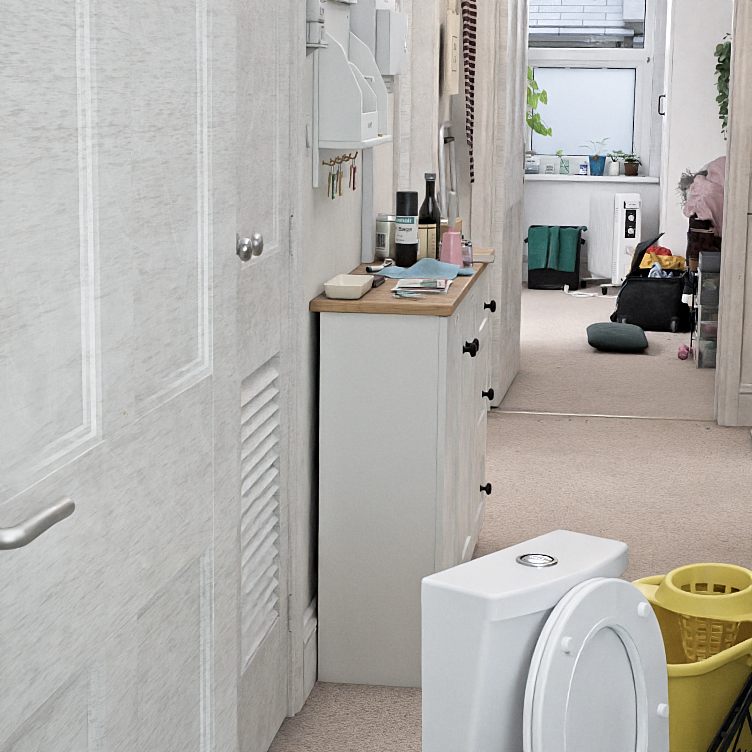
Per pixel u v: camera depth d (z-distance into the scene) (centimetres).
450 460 396.2
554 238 1075.8
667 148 991.9
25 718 146.8
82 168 157.5
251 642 330.7
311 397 379.0
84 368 160.6
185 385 191.1
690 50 981.1
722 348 670.4
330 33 379.1
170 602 192.4
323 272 388.7
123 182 166.5
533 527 519.7
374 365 372.5
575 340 884.2
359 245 441.2
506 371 729.5
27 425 147.6
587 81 1121.9
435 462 374.2
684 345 841.2
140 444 175.2
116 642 170.4
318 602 383.4
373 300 372.8
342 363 373.4
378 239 449.6
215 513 205.3
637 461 609.9
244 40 305.6
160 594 185.4
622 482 578.3
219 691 210.7
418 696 378.1
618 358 829.9
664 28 1090.9
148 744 186.5
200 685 206.2
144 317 178.6
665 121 1010.0
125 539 171.7
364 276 391.4
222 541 209.0
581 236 1122.3
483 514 495.8
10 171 141.5
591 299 1045.2
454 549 414.1
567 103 1126.1
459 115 669.5
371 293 384.4
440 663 215.5
